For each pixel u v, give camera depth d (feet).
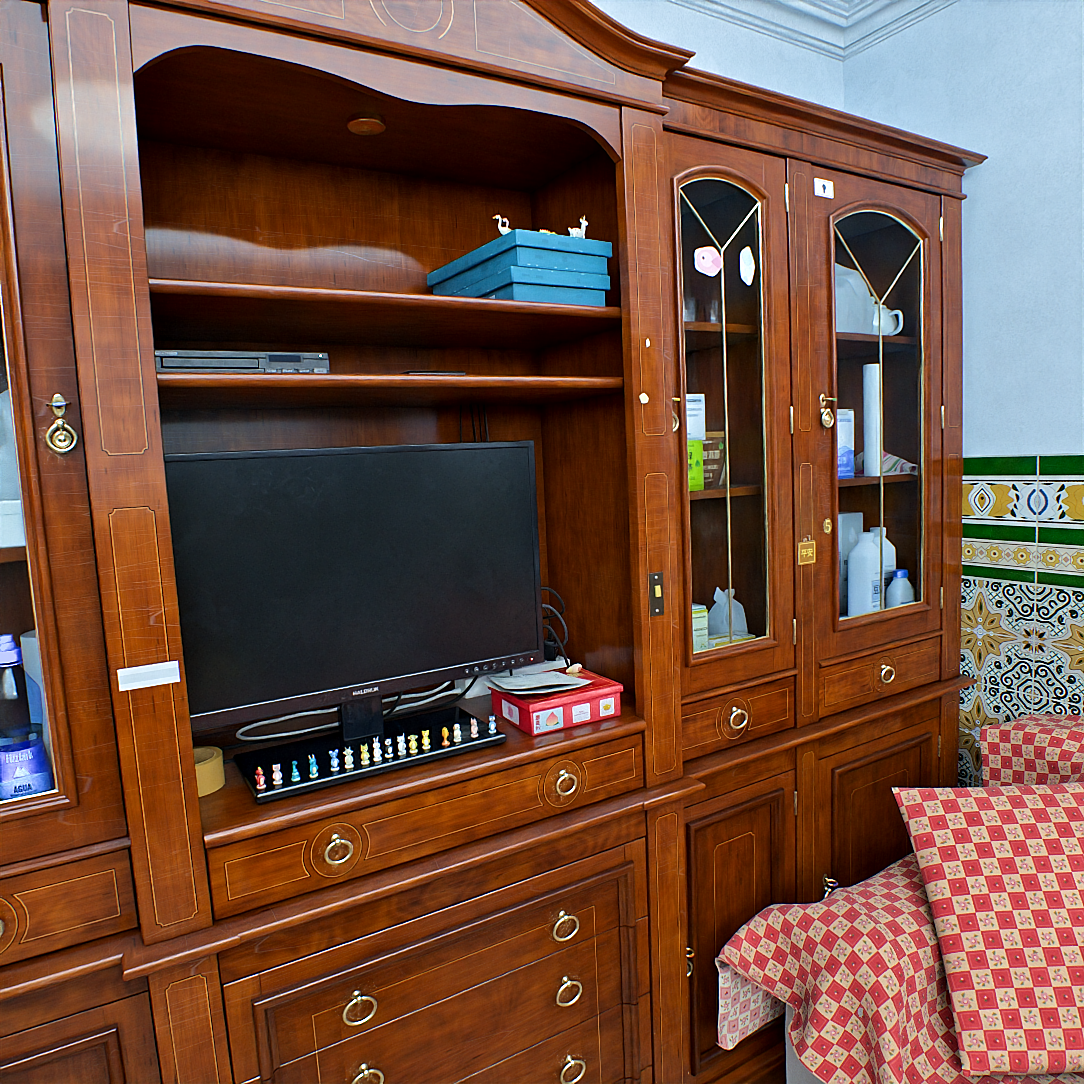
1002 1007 4.240
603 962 4.708
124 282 3.141
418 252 5.281
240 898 3.555
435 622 4.516
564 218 5.336
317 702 4.181
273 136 4.457
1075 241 5.810
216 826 3.519
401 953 3.949
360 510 4.243
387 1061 4.009
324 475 4.129
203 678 3.883
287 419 4.912
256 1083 3.644
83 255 3.058
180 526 3.783
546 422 5.794
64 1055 3.315
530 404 5.660
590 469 5.358
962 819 4.868
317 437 5.017
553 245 4.346
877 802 6.258
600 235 5.004
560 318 4.489
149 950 3.322
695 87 4.703
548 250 4.357
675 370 4.852
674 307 4.816
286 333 4.519
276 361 3.858
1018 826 4.753
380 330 4.590
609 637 5.353
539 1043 4.505
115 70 3.065
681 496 4.935
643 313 4.498
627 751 4.669
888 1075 4.189
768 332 5.230
